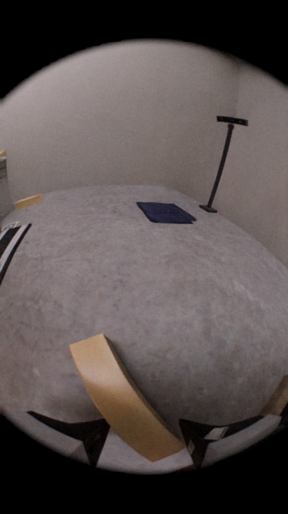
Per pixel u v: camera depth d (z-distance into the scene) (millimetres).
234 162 808
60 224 251
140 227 281
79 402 51
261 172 634
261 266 244
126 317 128
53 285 137
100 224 269
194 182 923
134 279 170
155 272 186
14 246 168
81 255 188
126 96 330
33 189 465
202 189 1003
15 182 369
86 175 585
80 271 164
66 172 516
